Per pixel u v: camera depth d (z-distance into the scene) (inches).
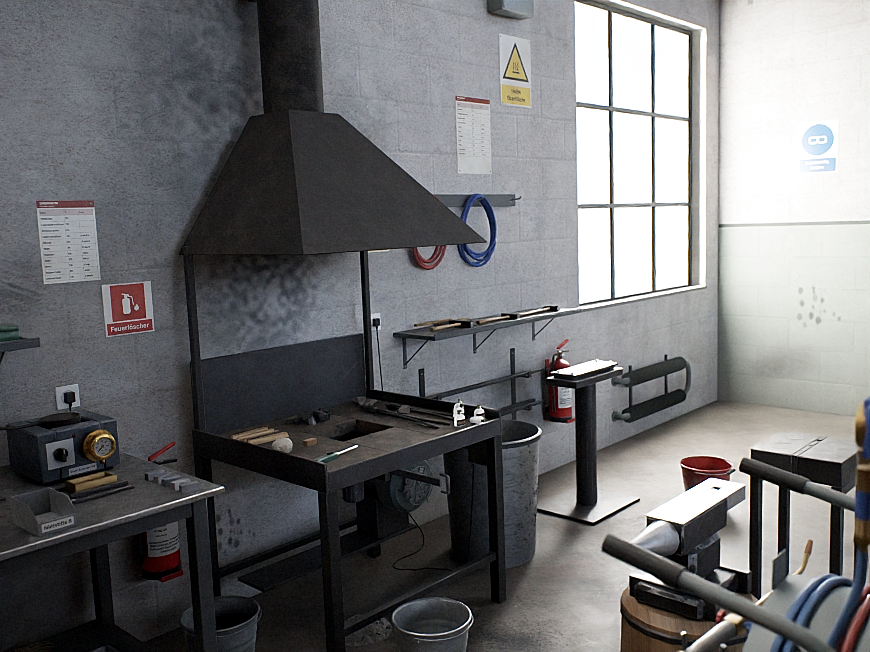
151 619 132.56
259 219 118.65
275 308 146.84
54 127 117.03
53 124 116.91
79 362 121.60
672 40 258.64
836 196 251.95
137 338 128.04
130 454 128.30
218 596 123.91
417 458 123.20
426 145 172.66
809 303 260.98
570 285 215.10
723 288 279.37
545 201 204.83
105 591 120.80
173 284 131.99
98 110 121.51
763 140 264.72
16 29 112.59
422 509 178.26
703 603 94.14
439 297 178.32
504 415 190.89
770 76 260.95
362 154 131.59
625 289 246.33
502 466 138.61
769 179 264.88
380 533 146.09
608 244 237.84
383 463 118.05
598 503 185.21
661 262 261.74
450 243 128.95
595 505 184.01
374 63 160.70
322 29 150.92
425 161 172.71
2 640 115.88
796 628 45.27
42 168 116.15
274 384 143.19
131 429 128.18
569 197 212.42
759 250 269.68
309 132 127.27
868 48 241.36
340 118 134.99
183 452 135.05
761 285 270.57
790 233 262.41
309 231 111.63
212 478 139.35
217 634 113.64
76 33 118.53
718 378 284.31
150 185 128.15
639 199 249.33
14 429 104.06
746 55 265.21
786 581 56.88
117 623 128.34
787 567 147.21
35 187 115.61
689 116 268.74
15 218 113.91
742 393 279.17
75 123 119.16
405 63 166.82
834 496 63.60
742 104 267.89
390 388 169.03
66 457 103.67
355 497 134.85
